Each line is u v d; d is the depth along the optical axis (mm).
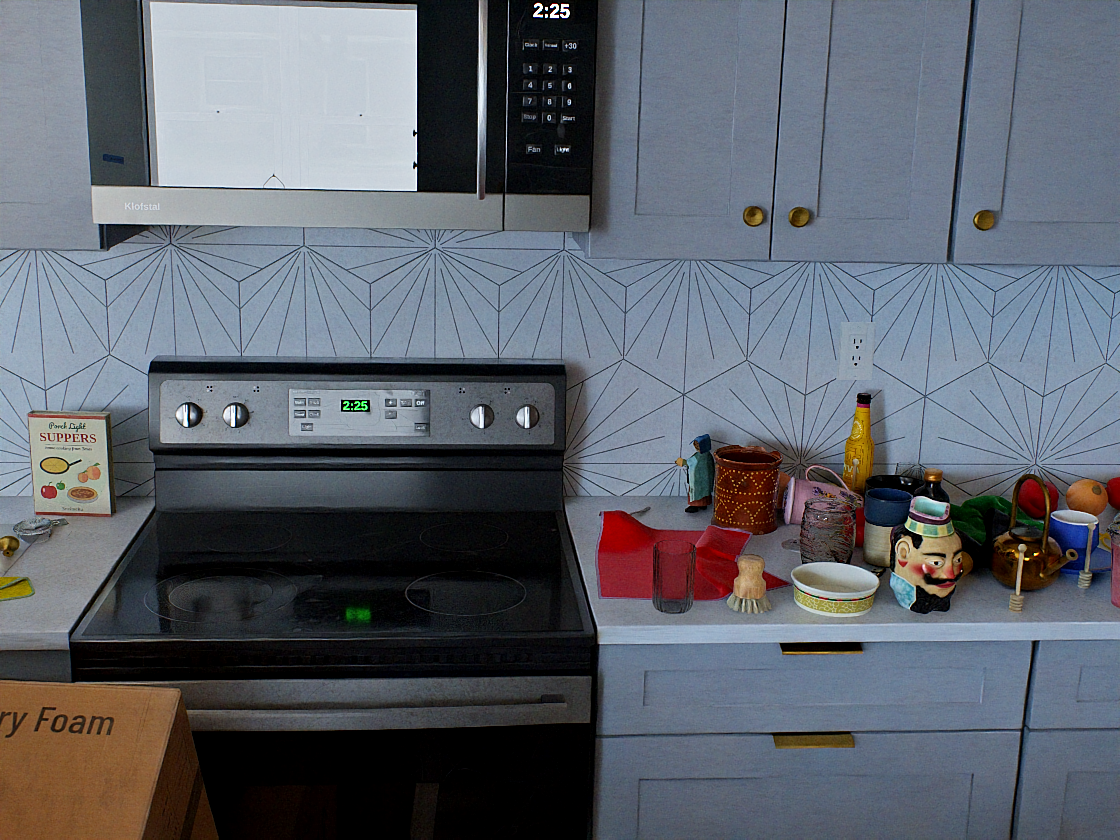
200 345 2484
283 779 1990
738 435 2612
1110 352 2632
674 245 2180
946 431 2645
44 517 2411
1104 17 2153
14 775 1578
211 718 1897
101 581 2116
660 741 2068
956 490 2677
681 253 2184
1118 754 2139
